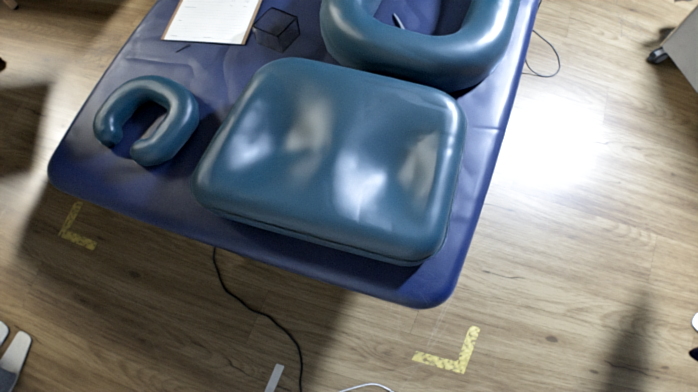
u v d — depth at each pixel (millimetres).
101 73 1722
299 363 1372
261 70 1005
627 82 1708
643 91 1696
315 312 1424
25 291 1432
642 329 1391
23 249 1482
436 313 1422
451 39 1024
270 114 991
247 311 1424
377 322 1414
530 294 1439
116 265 1469
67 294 1432
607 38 1781
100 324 1402
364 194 930
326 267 998
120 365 1358
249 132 970
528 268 1467
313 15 1218
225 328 1406
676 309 1410
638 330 1391
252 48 1182
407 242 877
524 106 1664
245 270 1467
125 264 1470
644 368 1347
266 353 1381
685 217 1520
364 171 954
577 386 1336
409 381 1353
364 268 996
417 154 963
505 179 1569
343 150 943
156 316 1415
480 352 1380
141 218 1051
